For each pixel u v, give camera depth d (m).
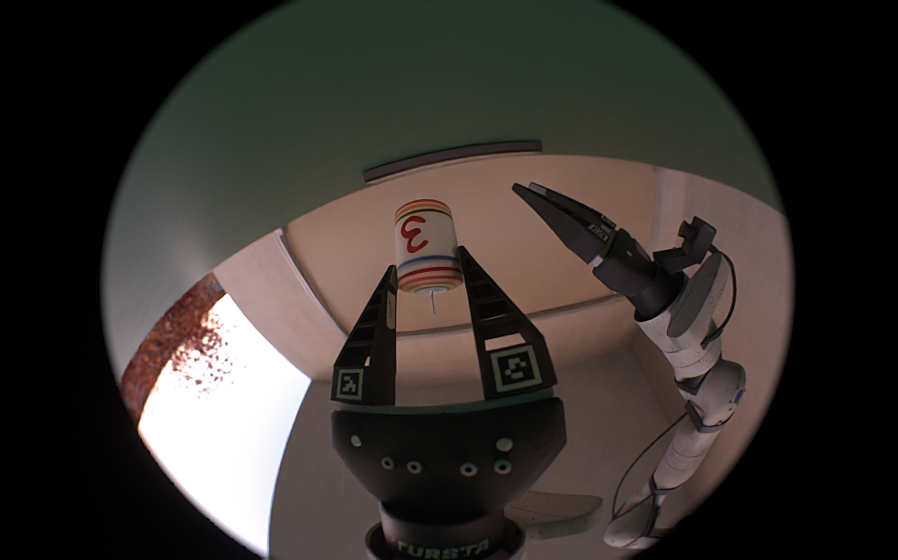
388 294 0.130
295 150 0.052
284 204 0.170
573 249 0.138
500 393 0.067
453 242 0.141
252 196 0.074
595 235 0.119
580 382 1.263
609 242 0.138
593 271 0.125
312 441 1.135
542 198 0.152
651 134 0.060
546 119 0.085
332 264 0.803
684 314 0.068
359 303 0.942
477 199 0.641
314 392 1.675
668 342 0.094
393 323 0.126
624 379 1.098
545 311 0.952
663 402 0.701
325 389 1.708
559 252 0.755
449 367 1.391
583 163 0.518
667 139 0.054
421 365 1.383
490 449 0.051
